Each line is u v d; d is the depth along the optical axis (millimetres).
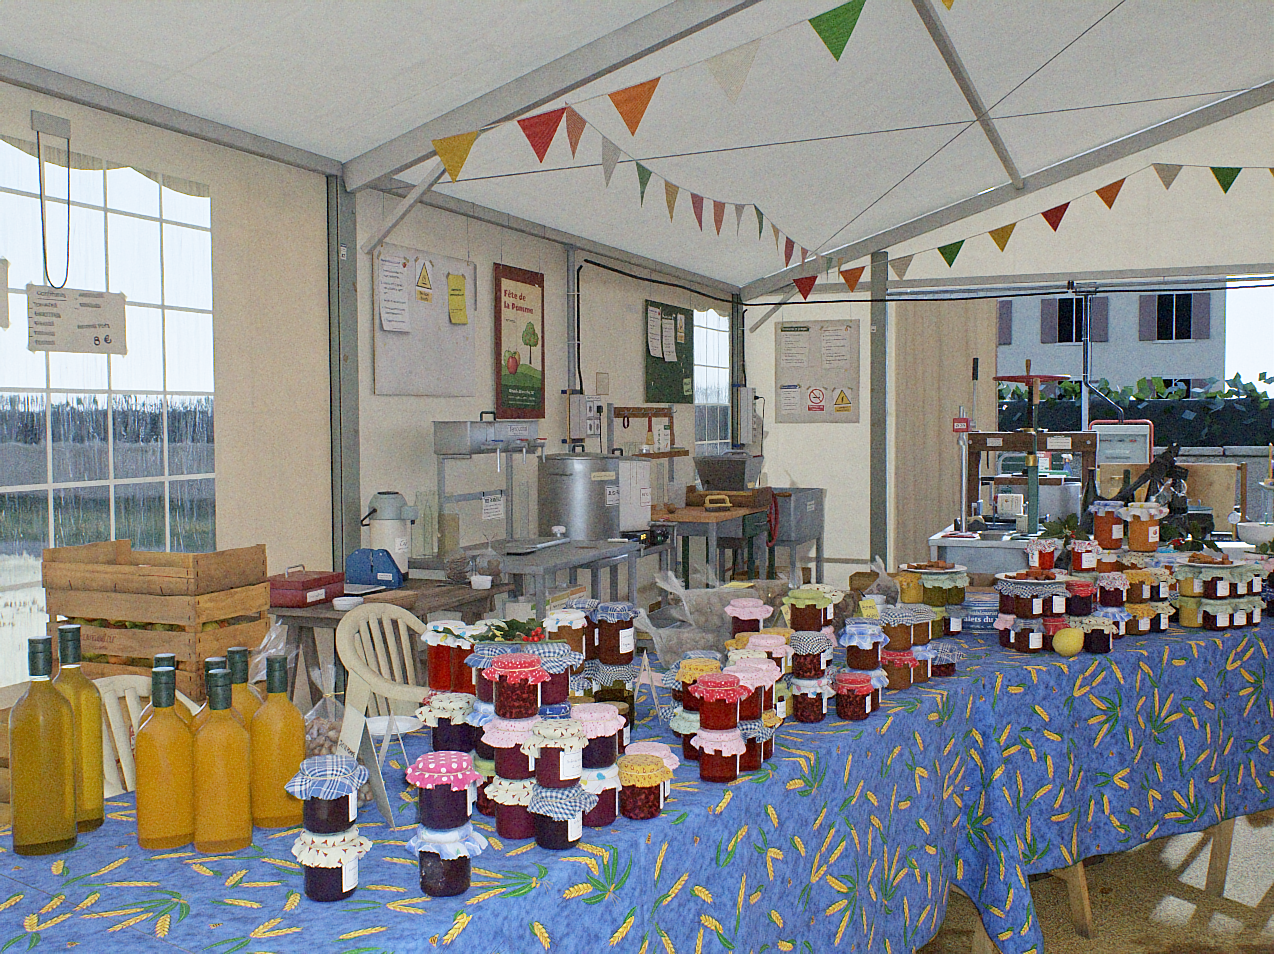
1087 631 3189
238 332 4188
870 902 2478
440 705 1929
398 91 4210
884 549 8916
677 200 6453
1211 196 8088
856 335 8965
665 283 7553
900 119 6249
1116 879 3713
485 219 5650
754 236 7766
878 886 2517
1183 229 8159
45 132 3424
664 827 1891
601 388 7002
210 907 1573
